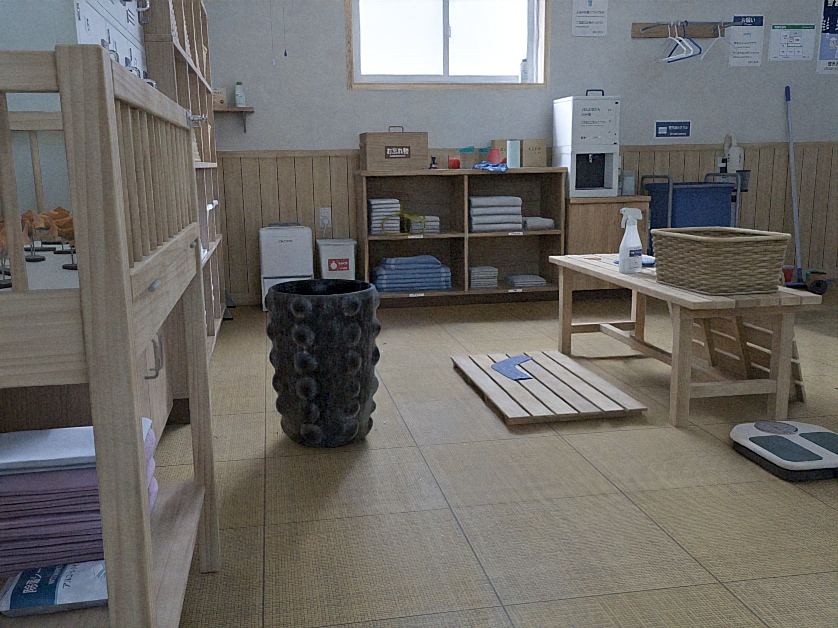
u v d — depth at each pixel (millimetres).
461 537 1820
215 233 3839
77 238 740
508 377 3012
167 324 2577
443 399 2880
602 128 4696
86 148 728
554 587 1602
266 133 4761
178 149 1346
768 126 5311
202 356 1596
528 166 4955
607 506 1972
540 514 1932
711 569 1667
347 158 4870
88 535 1301
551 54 4972
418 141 4602
